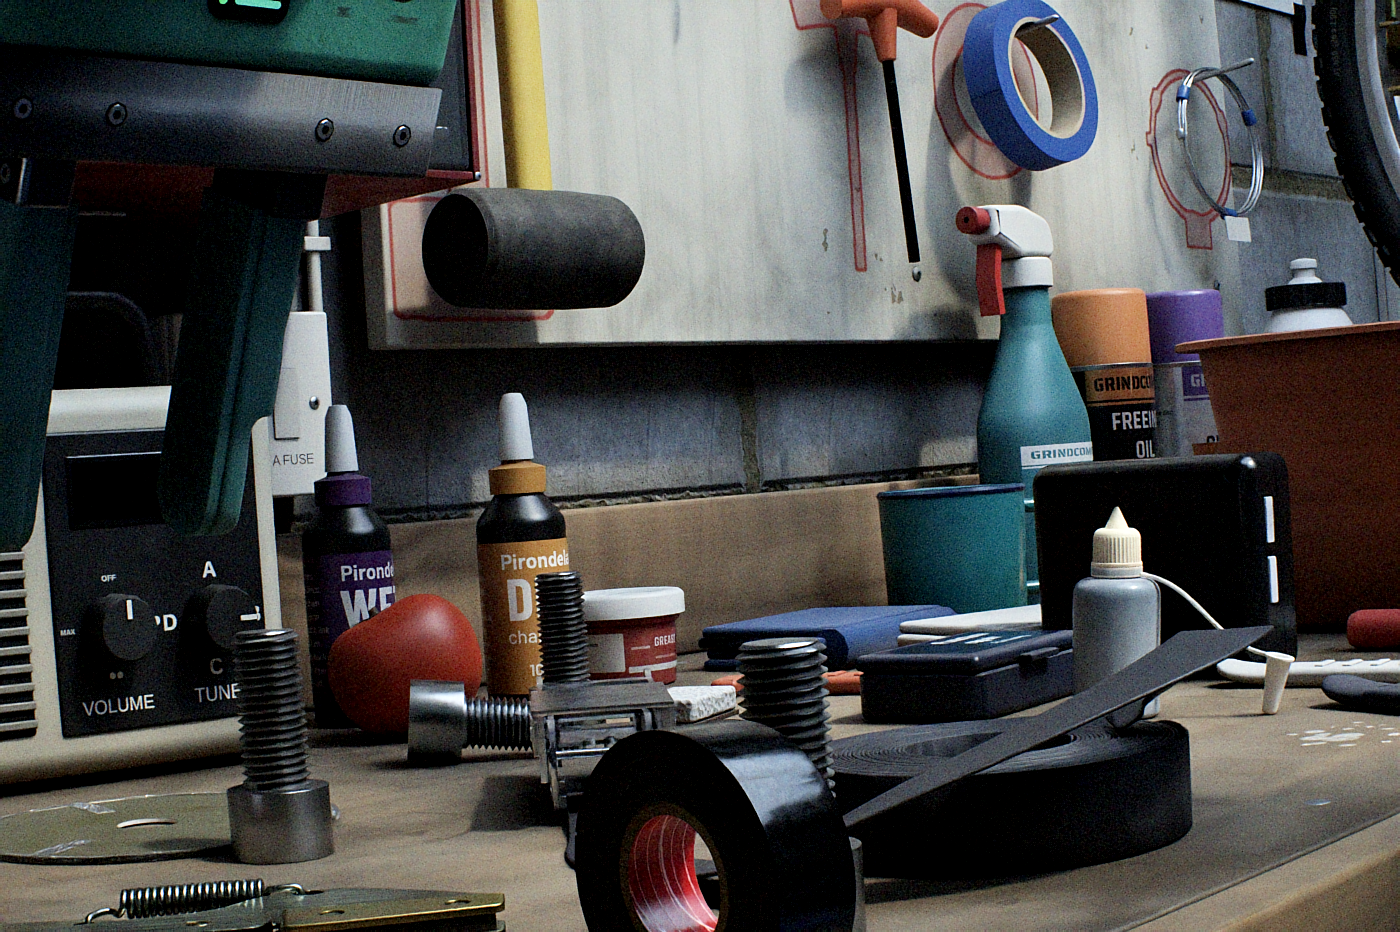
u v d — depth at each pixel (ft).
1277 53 5.690
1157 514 2.850
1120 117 4.824
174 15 1.241
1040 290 4.204
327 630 2.958
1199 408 4.568
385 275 3.281
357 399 3.389
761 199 3.913
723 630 3.442
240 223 1.406
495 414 3.597
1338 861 1.554
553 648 2.700
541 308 3.288
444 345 3.360
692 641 3.801
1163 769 1.683
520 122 3.268
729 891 1.191
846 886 1.195
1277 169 5.638
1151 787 1.670
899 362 4.386
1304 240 5.726
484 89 3.443
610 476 3.781
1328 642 3.128
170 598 2.531
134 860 1.921
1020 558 3.857
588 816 1.286
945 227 4.311
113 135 1.241
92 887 1.802
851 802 1.690
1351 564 3.212
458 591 3.422
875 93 4.173
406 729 2.749
